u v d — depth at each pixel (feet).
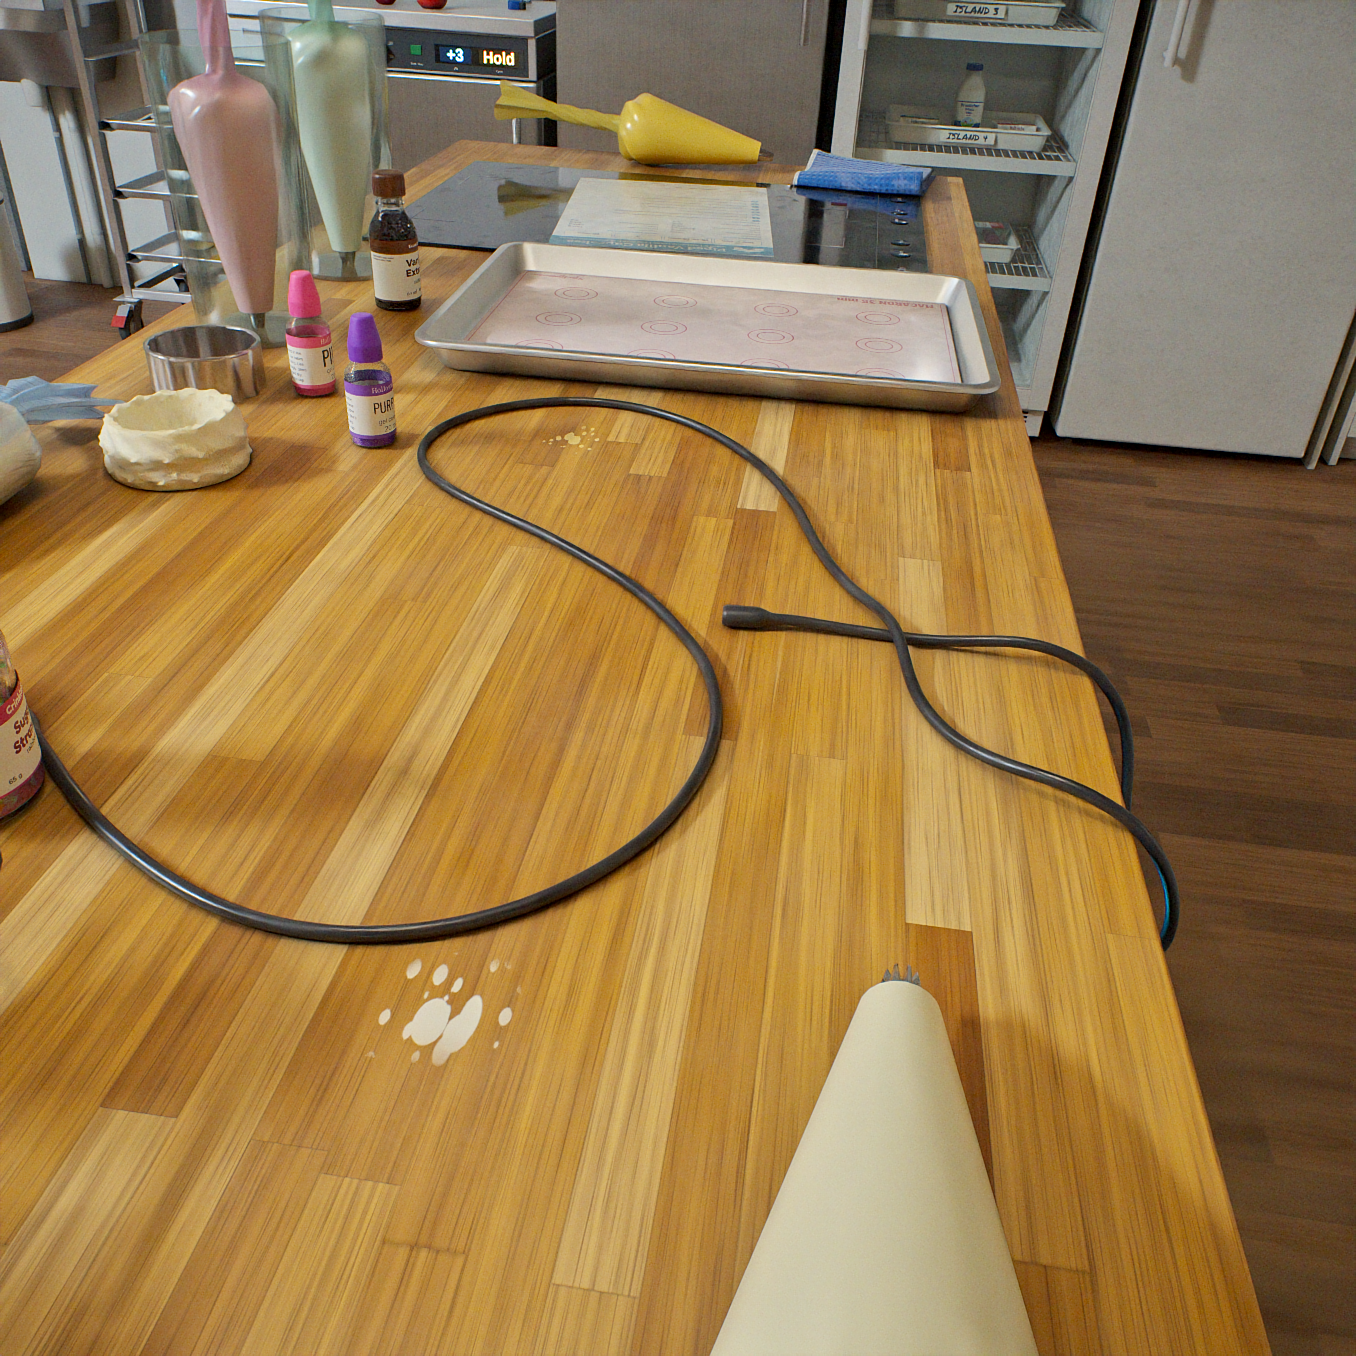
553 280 3.369
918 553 2.127
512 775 1.554
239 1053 1.176
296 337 2.531
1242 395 10.050
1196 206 9.339
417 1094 1.146
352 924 1.324
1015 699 1.754
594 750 1.606
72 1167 1.069
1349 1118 4.848
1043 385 10.167
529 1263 1.013
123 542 2.028
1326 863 6.132
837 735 1.660
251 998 1.233
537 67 9.432
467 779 1.543
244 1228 1.028
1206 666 7.662
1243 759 6.845
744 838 1.472
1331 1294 4.234
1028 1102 1.170
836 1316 0.745
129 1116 1.113
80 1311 0.965
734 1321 0.802
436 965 1.280
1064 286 9.721
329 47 3.050
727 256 3.693
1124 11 8.673
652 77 9.326
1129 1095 1.183
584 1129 1.122
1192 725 7.105
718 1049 1.205
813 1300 0.766
